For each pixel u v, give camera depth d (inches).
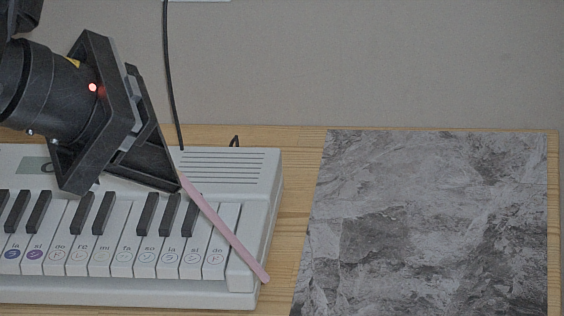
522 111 63.62
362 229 58.78
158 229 56.07
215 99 65.12
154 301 55.33
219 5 62.74
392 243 57.96
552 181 60.72
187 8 62.99
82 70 43.60
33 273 55.69
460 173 61.40
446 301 55.02
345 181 61.43
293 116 65.09
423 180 61.16
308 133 64.57
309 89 64.30
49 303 55.98
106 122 42.60
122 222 57.23
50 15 63.95
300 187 61.42
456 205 59.67
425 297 55.27
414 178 61.31
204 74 64.54
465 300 55.00
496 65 62.64
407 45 62.66
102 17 63.70
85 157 43.10
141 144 43.42
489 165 61.73
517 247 57.30
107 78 43.71
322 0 62.05
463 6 61.43
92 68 44.05
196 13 63.06
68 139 43.87
